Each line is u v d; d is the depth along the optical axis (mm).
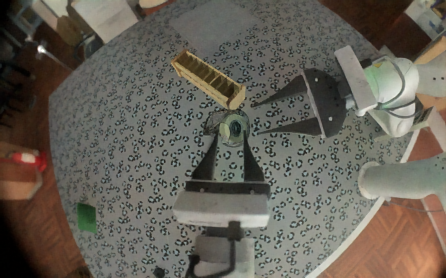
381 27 1733
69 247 769
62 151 416
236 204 130
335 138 440
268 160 422
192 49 555
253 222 124
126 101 485
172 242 342
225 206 127
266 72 516
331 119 225
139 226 351
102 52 580
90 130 448
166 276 302
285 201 384
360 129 448
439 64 160
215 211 122
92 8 993
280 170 412
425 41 474
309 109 472
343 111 221
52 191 946
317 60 539
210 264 120
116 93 497
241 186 208
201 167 232
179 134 446
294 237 348
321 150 428
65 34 994
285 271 313
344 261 822
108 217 352
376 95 191
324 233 347
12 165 648
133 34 607
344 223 353
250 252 141
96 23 1140
